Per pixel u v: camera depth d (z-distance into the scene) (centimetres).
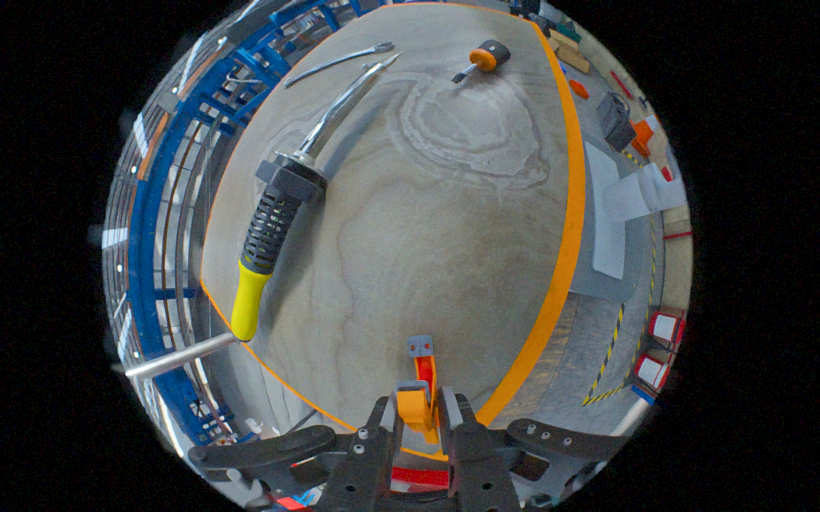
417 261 11.3
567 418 40.9
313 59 16.3
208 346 18.9
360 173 12.5
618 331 38.5
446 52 11.2
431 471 47.4
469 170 10.8
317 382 12.8
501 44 6.9
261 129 16.7
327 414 12.9
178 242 58.1
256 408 89.0
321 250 12.9
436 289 11.0
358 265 12.2
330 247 12.7
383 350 11.6
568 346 48.3
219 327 99.1
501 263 10.2
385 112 12.3
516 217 10.0
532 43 8.0
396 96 12.2
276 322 13.9
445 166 11.1
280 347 13.8
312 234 13.2
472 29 10.3
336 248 12.6
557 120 8.8
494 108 10.3
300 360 13.3
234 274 15.9
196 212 103.3
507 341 9.8
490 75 10.2
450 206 11.0
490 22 9.3
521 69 9.3
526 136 9.7
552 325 9.3
